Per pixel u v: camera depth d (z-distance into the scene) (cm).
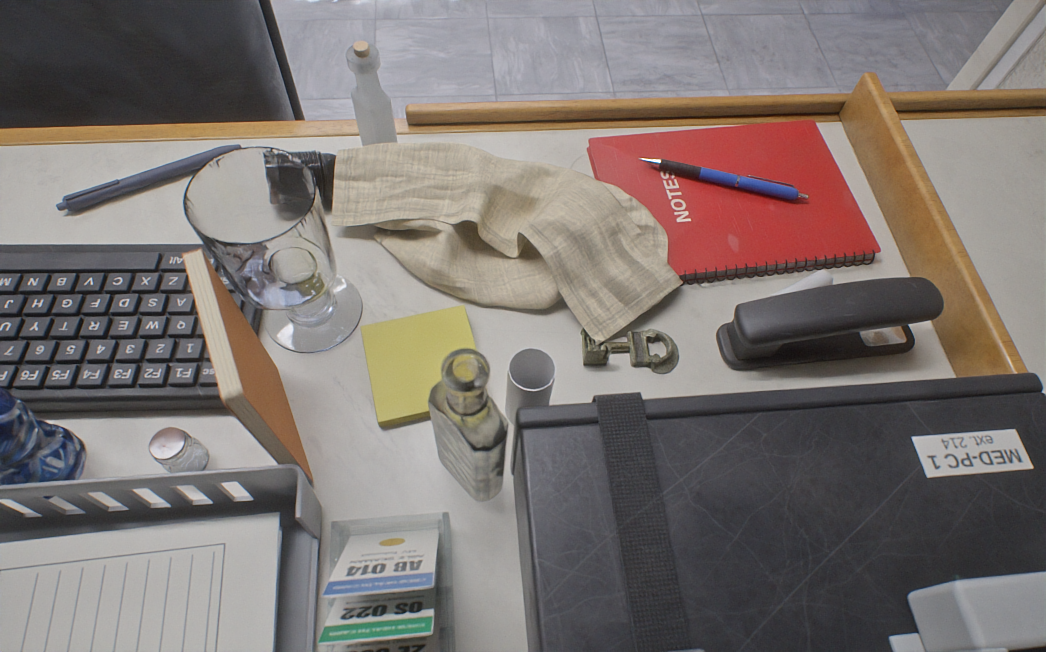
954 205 56.7
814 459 34.4
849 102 59.2
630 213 51.6
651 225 51.0
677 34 181.1
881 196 55.5
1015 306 51.9
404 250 49.9
